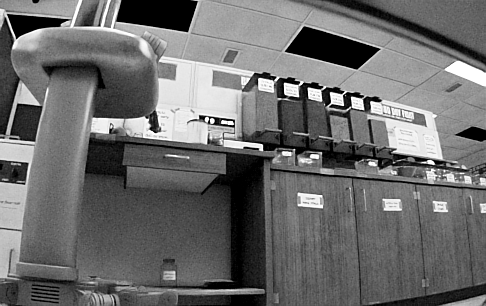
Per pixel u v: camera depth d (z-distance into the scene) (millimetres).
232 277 2036
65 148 866
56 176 838
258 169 1804
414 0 114
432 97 5400
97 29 916
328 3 115
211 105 2405
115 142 1503
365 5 121
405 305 1889
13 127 1903
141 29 3848
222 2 3479
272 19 3755
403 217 1989
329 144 2313
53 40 881
